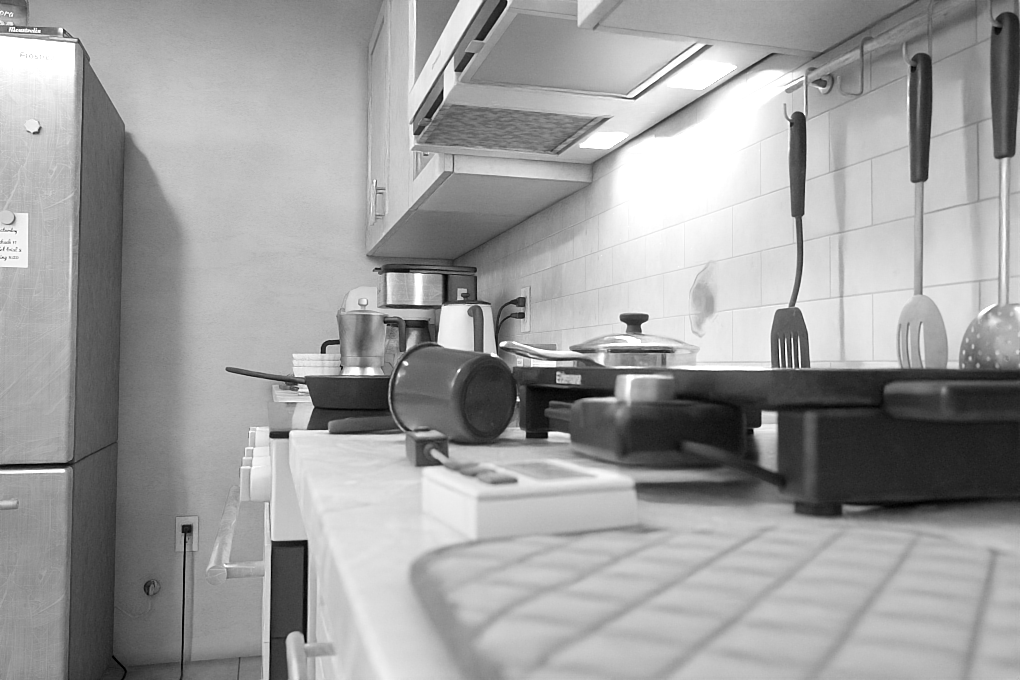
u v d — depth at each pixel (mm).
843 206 1029
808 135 1098
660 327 1501
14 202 2086
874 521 388
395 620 233
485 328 2034
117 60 2896
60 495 2092
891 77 953
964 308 848
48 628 2076
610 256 1724
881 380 403
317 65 3074
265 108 3021
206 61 2973
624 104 1406
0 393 2064
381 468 576
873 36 983
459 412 731
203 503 2923
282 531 905
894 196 946
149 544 2874
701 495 464
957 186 860
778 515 402
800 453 398
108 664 2828
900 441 405
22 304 2083
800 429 399
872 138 982
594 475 367
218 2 2990
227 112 2986
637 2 929
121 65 2899
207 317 2946
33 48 2108
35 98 2106
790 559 257
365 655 220
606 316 1739
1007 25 728
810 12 952
